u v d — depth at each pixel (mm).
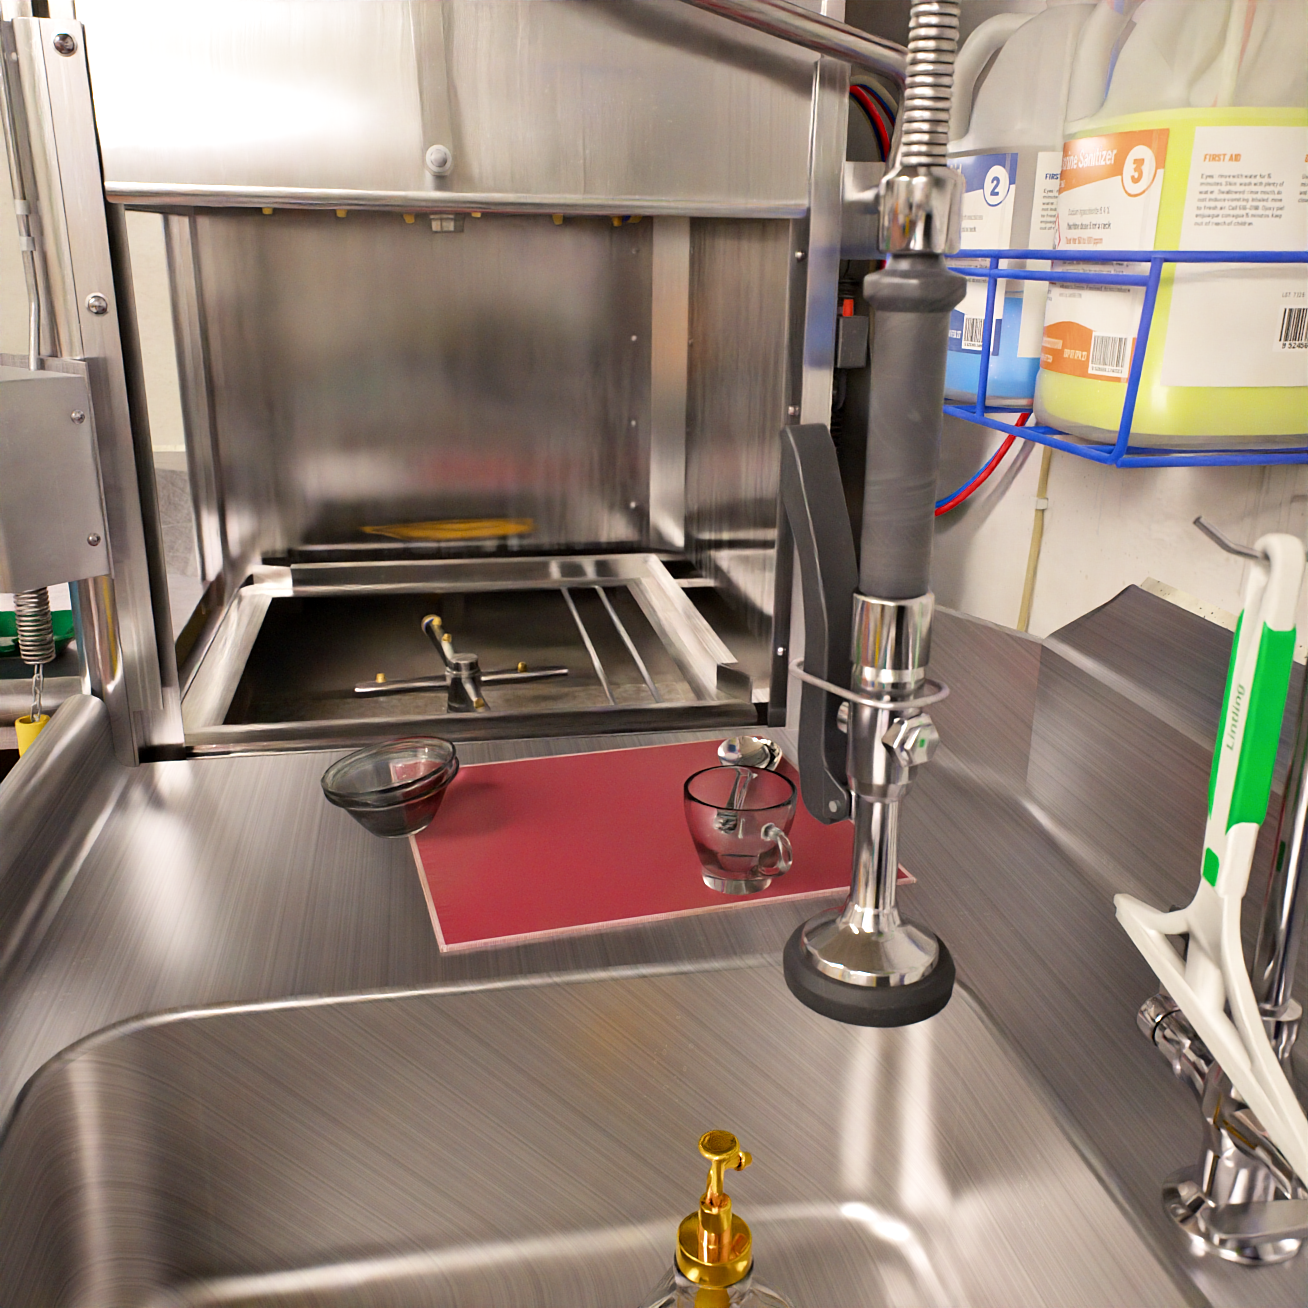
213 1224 809
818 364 1110
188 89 964
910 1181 866
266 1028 774
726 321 1476
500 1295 830
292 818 1014
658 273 1693
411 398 1690
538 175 1029
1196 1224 597
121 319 1026
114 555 1051
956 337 907
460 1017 796
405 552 1752
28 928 842
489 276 1662
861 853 604
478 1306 822
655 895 895
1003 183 847
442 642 1603
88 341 998
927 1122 843
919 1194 862
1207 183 661
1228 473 878
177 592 1655
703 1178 869
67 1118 726
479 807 1031
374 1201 826
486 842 971
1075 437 1079
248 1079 782
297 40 968
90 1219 755
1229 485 878
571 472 1760
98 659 1099
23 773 927
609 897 892
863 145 1552
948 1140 827
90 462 992
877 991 591
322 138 992
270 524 1707
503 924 855
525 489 1756
